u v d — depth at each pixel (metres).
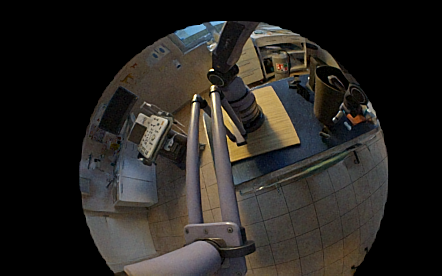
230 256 0.085
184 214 1.648
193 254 0.067
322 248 0.936
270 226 1.218
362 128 0.387
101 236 0.832
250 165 0.622
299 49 0.893
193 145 0.157
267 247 1.180
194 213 0.123
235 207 0.112
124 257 1.080
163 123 0.989
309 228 1.053
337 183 1.007
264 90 0.649
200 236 0.105
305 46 0.748
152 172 2.005
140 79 1.066
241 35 0.128
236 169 0.646
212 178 1.568
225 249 0.088
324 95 0.315
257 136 0.616
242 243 0.095
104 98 0.813
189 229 0.111
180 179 1.775
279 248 1.129
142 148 1.045
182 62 1.164
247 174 0.620
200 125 1.819
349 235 0.815
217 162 0.129
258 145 0.607
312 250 0.979
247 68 1.211
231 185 0.120
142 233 1.727
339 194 0.978
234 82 0.376
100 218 0.968
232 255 0.085
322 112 0.427
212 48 0.844
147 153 0.999
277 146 0.570
